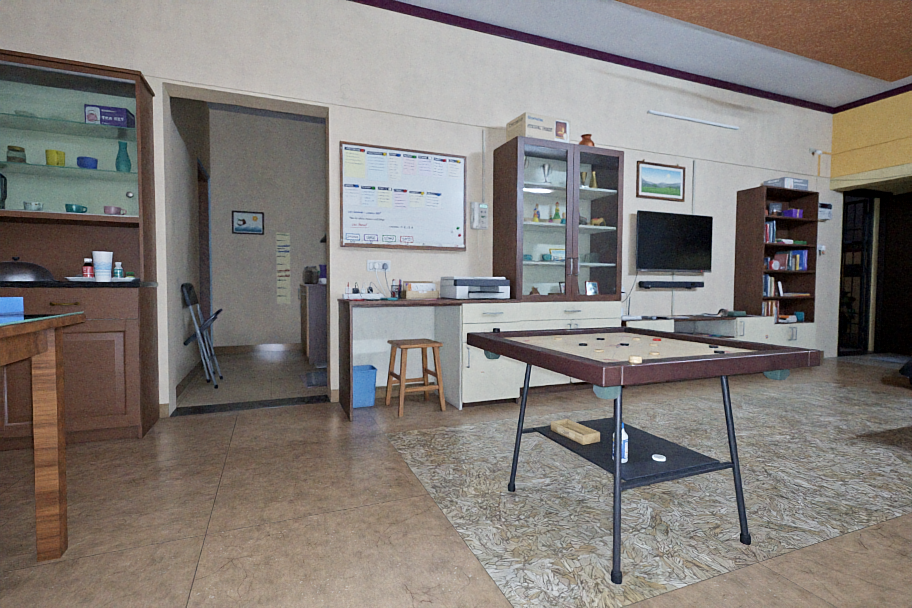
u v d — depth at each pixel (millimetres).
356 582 1300
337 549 1460
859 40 3817
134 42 2750
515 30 3684
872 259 6048
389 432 2612
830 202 5367
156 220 2836
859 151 5067
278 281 5745
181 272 3615
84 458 2213
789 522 1646
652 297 4391
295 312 5837
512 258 3411
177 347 3434
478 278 3308
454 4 3354
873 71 4365
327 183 3336
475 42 3583
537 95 3812
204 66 2892
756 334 4303
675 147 4411
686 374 1226
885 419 2931
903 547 1496
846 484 1965
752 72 4408
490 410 3078
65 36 2627
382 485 1924
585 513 1698
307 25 3113
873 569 1379
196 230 4359
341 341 3134
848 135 5161
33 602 1220
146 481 1958
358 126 3279
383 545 1484
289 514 1680
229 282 5538
